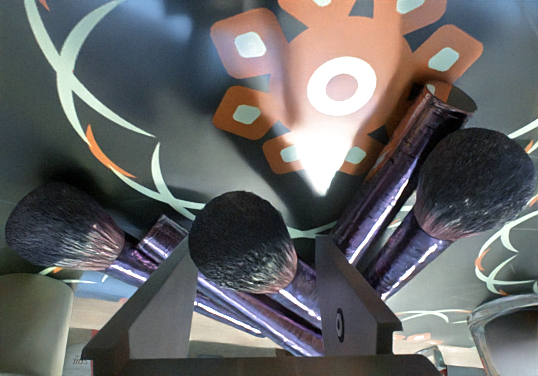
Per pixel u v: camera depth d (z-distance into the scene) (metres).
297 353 0.177
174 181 0.147
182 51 0.107
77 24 0.099
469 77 0.122
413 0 0.101
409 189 0.132
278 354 2.058
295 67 0.114
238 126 0.129
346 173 0.152
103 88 0.114
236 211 0.107
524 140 0.146
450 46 0.113
